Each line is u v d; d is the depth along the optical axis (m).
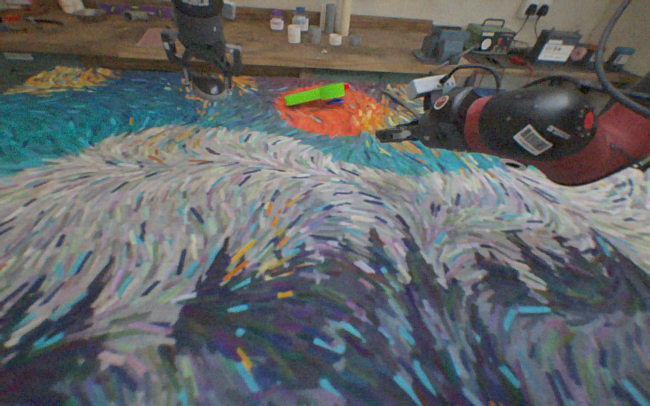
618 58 1.505
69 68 1.010
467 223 0.577
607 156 0.359
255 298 0.428
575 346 0.408
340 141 0.776
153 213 0.538
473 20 1.731
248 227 0.529
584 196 0.671
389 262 0.493
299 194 0.606
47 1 1.548
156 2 1.574
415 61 1.306
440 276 0.479
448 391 0.356
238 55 0.517
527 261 0.516
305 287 0.447
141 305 0.408
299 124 0.829
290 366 0.364
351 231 0.539
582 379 0.377
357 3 1.641
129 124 0.764
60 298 0.407
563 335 0.419
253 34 1.451
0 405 0.315
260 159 0.689
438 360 0.382
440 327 0.415
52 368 0.344
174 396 0.332
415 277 0.475
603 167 0.367
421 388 0.356
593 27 1.792
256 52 1.241
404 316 0.423
